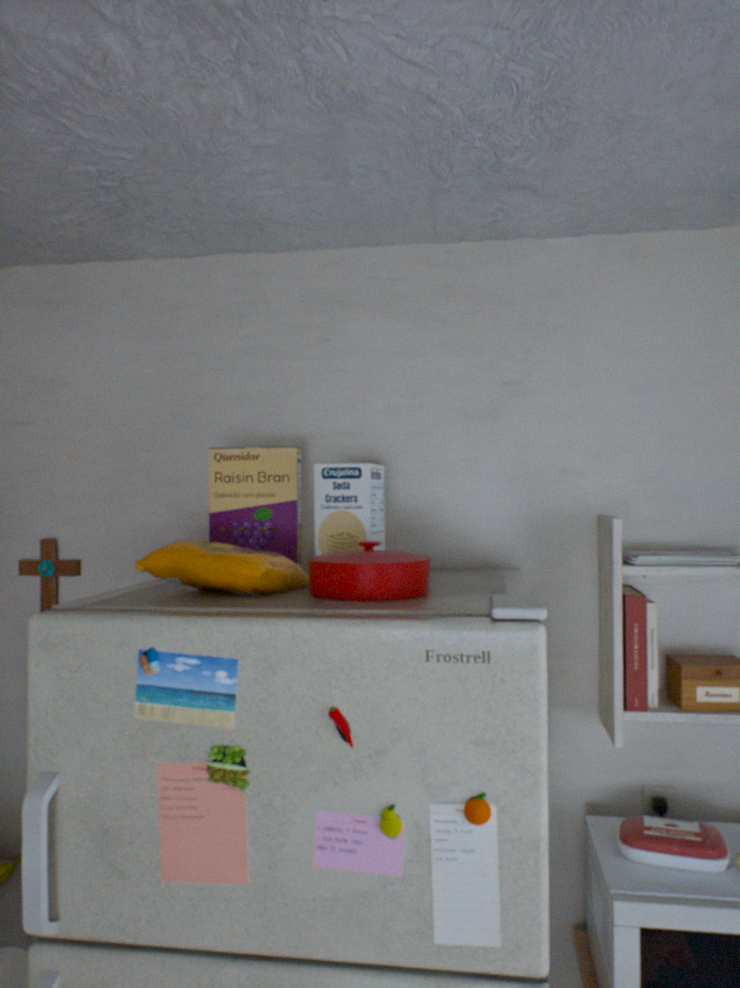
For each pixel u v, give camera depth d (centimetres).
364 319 184.6
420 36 100.3
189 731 108.0
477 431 180.6
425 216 164.4
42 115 120.6
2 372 198.4
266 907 106.3
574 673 177.2
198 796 107.8
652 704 159.0
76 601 123.6
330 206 158.6
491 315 180.3
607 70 108.5
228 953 109.5
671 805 173.4
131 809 109.3
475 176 144.4
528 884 101.2
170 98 115.3
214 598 126.1
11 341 198.0
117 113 120.1
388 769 103.9
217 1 92.5
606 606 164.9
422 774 103.3
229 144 130.3
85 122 122.6
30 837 106.2
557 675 177.8
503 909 101.6
